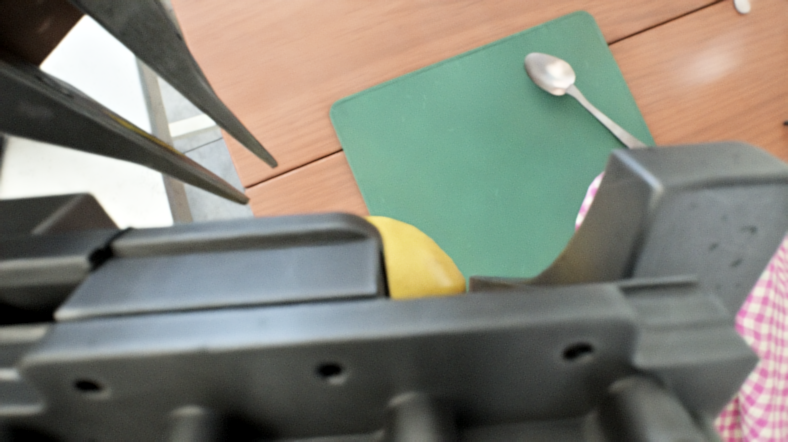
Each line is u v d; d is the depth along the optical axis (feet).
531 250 1.052
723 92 1.147
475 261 1.041
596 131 1.098
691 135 1.126
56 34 0.413
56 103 0.291
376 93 1.077
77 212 0.167
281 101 1.076
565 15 1.132
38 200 0.168
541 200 1.068
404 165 1.059
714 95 1.144
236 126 0.404
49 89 0.286
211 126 3.135
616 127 1.088
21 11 0.356
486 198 1.061
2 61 0.264
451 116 1.081
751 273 0.174
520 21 1.138
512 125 1.087
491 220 1.055
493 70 1.102
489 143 1.078
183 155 0.429
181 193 1.422
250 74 1.080
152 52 0.321
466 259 1.040
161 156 0.364
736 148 0.164
